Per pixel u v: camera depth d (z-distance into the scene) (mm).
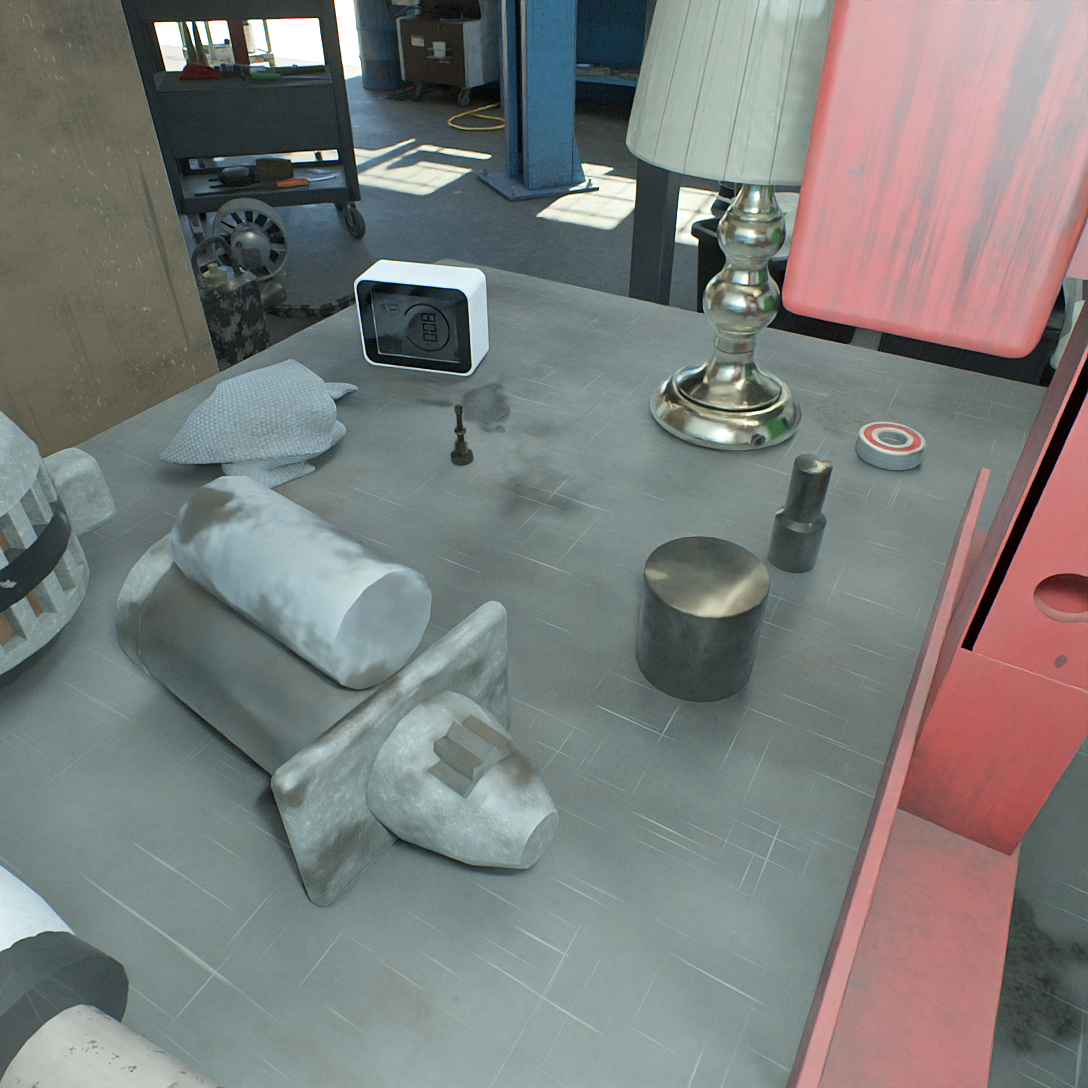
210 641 350
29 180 563
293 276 3129
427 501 556
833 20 209
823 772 385
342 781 303
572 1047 293
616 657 443
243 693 336
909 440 594
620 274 3157
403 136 4956
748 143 455
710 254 2486
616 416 648
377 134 4995
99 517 475
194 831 360
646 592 403
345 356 731
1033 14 187
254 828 361
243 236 2907
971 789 336
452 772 304
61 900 335
